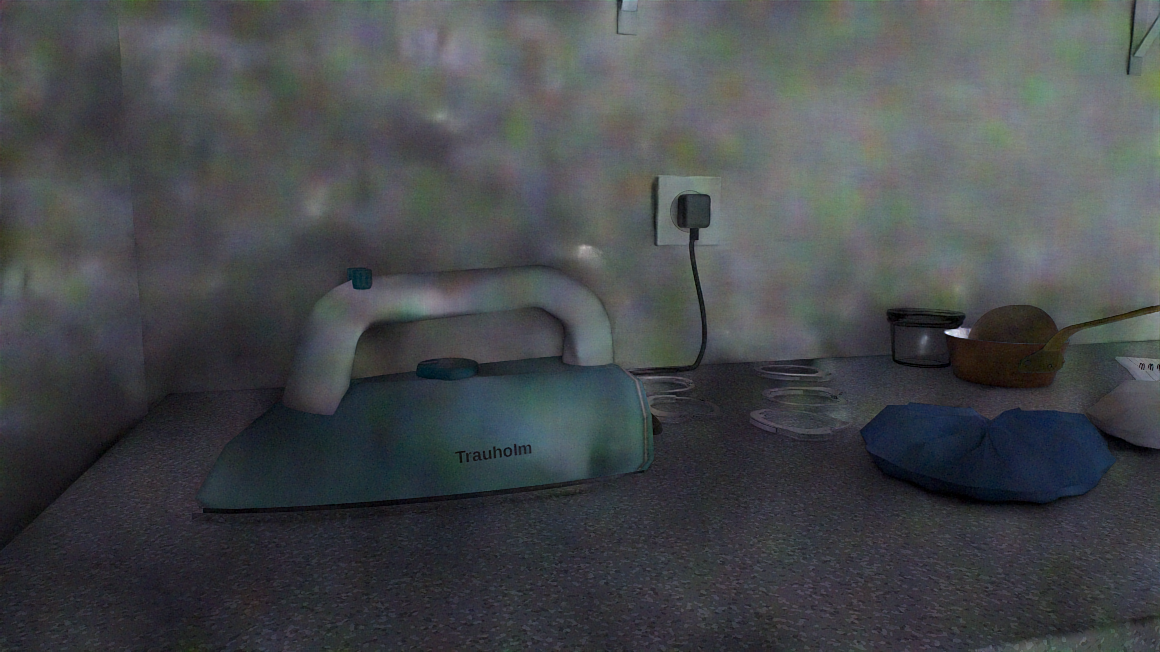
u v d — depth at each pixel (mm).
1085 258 1106
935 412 544
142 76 733
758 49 914
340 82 784
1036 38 1029
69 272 572
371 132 800
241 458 437
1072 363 959
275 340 800
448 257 840
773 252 957
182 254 763
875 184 986
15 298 478
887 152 985
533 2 830
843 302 996
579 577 371
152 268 757
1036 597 353
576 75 854
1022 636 319
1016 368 802
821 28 934
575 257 882
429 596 352
